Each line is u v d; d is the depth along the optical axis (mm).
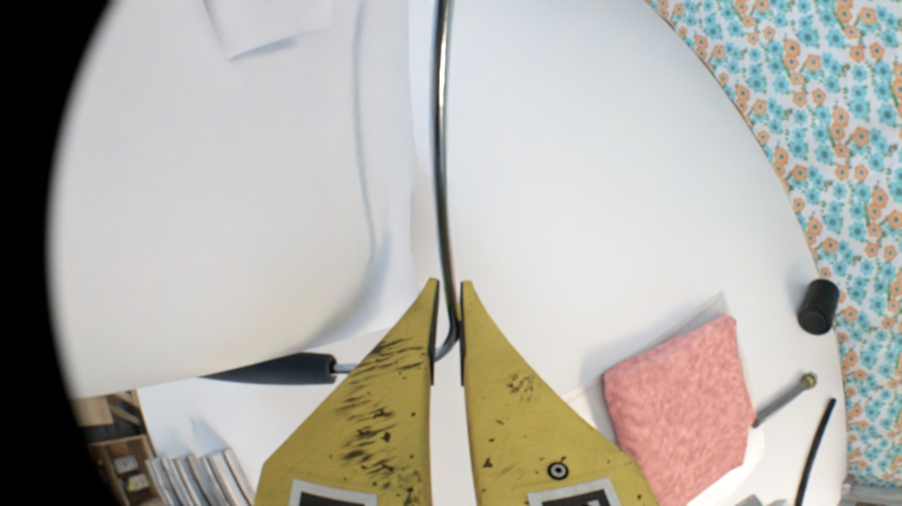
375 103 103
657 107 452
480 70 370
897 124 237
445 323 267
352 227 83
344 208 75
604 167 375
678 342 304
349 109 72
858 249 386
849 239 402
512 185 330
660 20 598
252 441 153
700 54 581
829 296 371
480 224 306
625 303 327
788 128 464
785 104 445
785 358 386
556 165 355
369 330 129
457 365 259
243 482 119
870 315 371
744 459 282
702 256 382
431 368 79
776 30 379
